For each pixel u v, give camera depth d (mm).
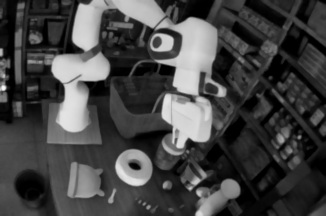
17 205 1468
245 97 1936
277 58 1964
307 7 1522
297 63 1458
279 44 1600
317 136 1335
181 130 536
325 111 1309
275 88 1665
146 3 635
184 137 553
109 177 970
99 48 889
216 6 2594
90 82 2399
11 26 1748
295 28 1736
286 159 1644
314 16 1268
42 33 1896
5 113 1924
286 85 1655
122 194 927
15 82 2194
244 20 1864
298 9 1387
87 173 914
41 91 2262
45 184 1541
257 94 2218
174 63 589
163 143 1045
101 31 2280
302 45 1701
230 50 2042
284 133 1626
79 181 874
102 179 949
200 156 1204
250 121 1898
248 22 1857
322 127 1329
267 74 1852
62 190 833
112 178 972
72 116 1022
